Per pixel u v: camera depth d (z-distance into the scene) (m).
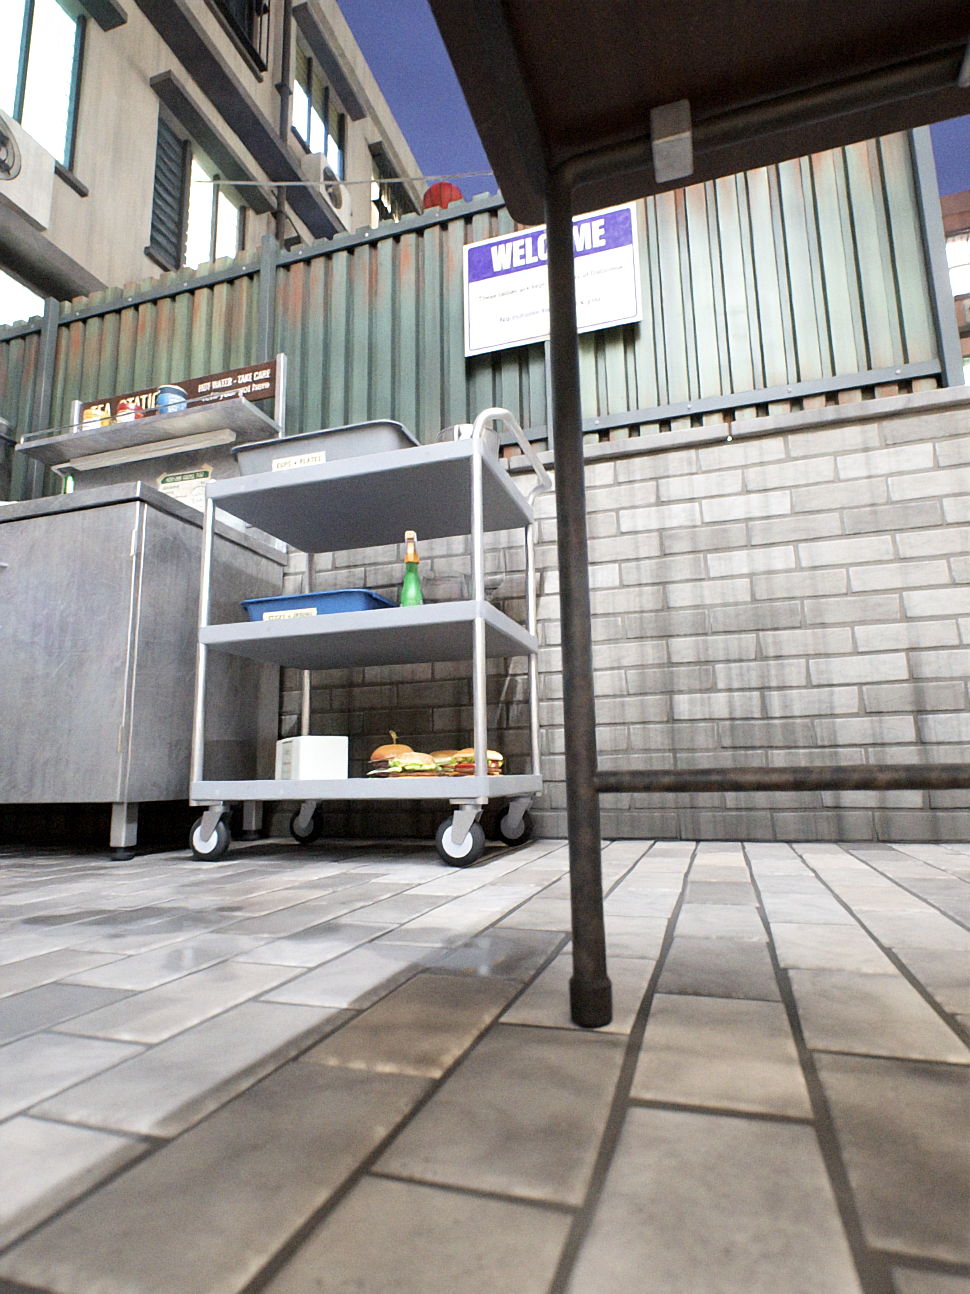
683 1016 0.524
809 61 0.556
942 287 1.864
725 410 2.069
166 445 2.318
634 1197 0.302
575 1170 0.321
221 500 1.682
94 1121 0.382
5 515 1.798
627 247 2.157
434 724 2.055
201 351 2.703
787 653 1.792
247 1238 0.278
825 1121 0.368
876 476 1.795
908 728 1.682
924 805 1.651
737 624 1.839
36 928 0.885
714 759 1.805
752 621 1.829
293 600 1.677
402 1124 0.374
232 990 0.609
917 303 1.930
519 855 1.574
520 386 2.274
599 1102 0.389
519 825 1.738
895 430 1.795
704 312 2.112
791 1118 0.372
